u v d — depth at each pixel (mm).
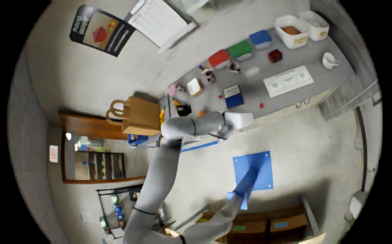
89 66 544
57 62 315
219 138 370
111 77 747
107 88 848
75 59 417
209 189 1569
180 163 1996
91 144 6561
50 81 383
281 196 942
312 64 354
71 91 651
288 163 999
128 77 819
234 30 571
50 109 644
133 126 849
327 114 662
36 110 377
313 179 729
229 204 523
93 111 1110
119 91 948
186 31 475
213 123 356
